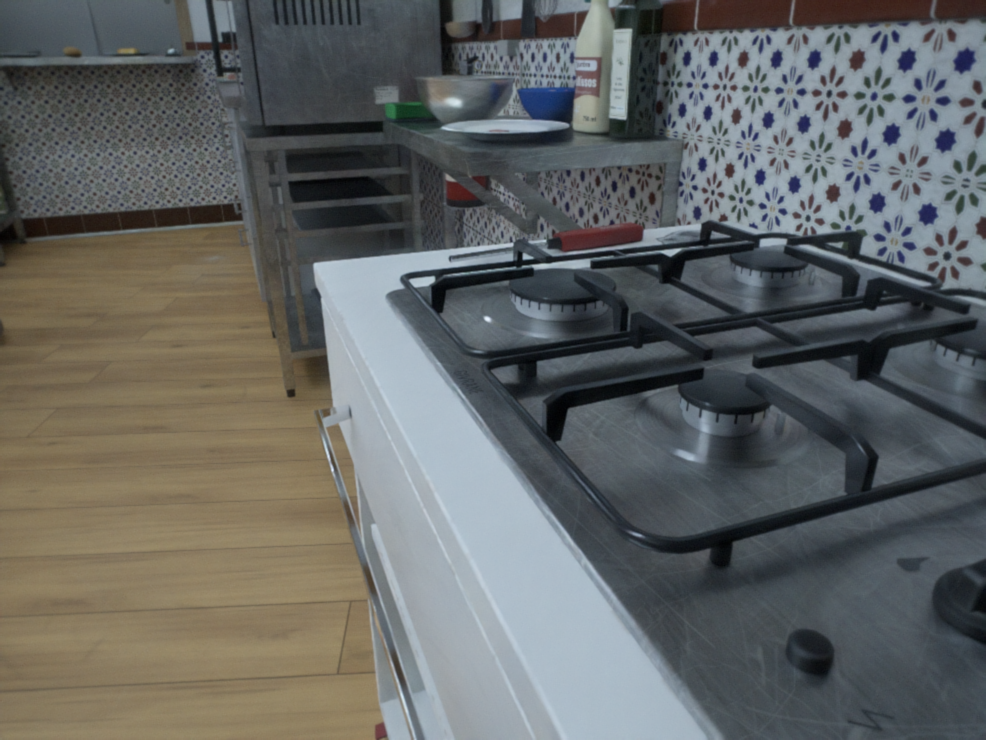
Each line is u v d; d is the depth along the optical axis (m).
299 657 1.305
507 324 0.614
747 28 0.960
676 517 0.362
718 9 1.002
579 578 0.333
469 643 0.387
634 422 0.455
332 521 1.684
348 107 2.020
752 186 1.003
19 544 1.615
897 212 0.792
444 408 0.493
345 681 1.254
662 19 1.086
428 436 0.457
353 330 0.634
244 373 2.469
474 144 1.097
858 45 0.806
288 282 2.682
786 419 0.452
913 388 0.497
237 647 1.329
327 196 2.311
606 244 0.890
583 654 0.291
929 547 0.339
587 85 1.193
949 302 0.539
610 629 0.303
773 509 0.368
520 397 0.490
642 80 1.107
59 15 4.021
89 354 2.639
